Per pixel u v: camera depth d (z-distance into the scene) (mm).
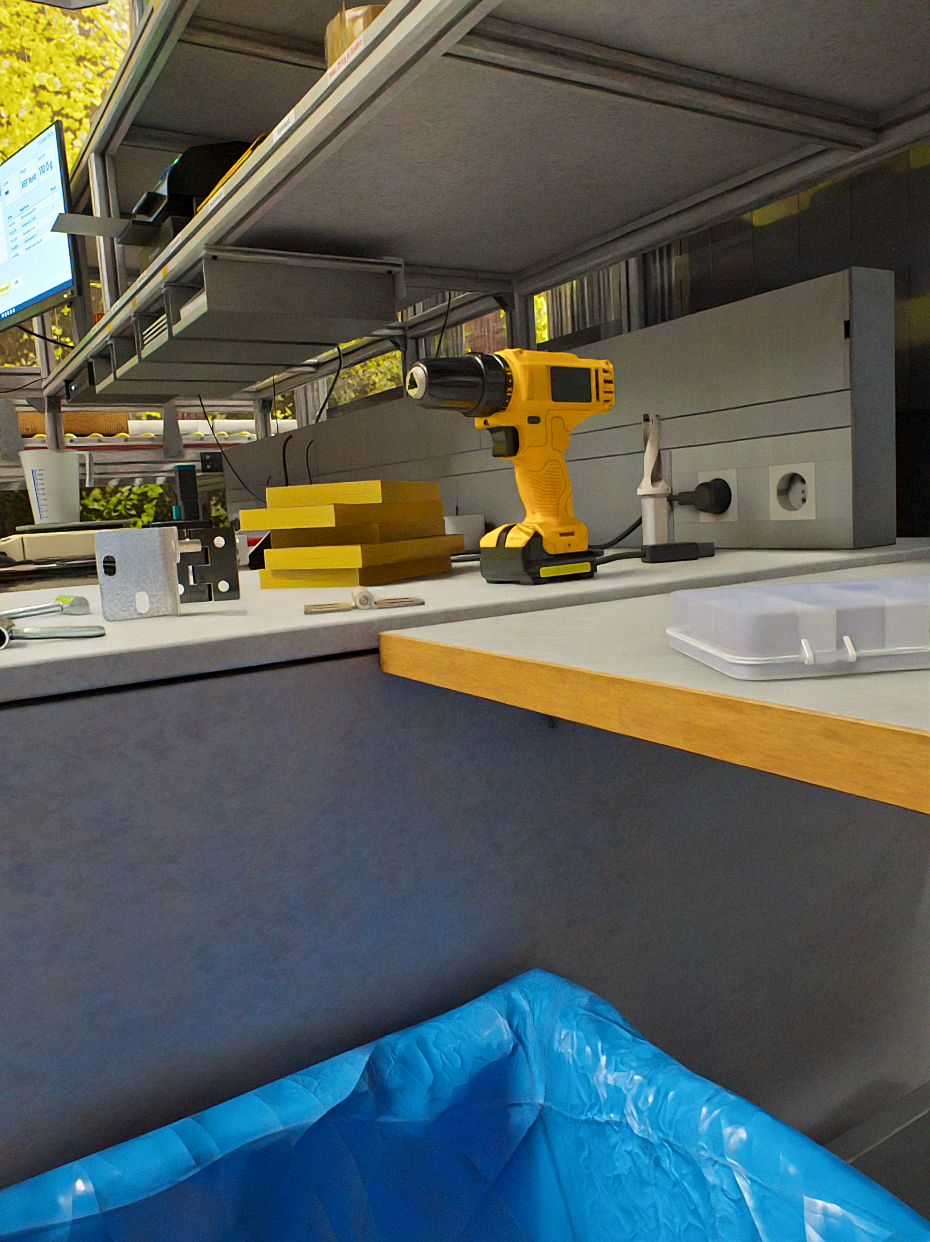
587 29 791
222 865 541
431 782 610
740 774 762
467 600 640
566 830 671
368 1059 536
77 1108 508
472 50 754
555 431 744
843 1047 857
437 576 889
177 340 1420
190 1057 539
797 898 809
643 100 870
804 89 939
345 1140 507
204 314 1256
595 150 1065
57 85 3137
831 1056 848
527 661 442
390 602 637
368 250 1409
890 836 873
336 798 575
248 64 1457
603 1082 521
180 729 523
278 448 2161
